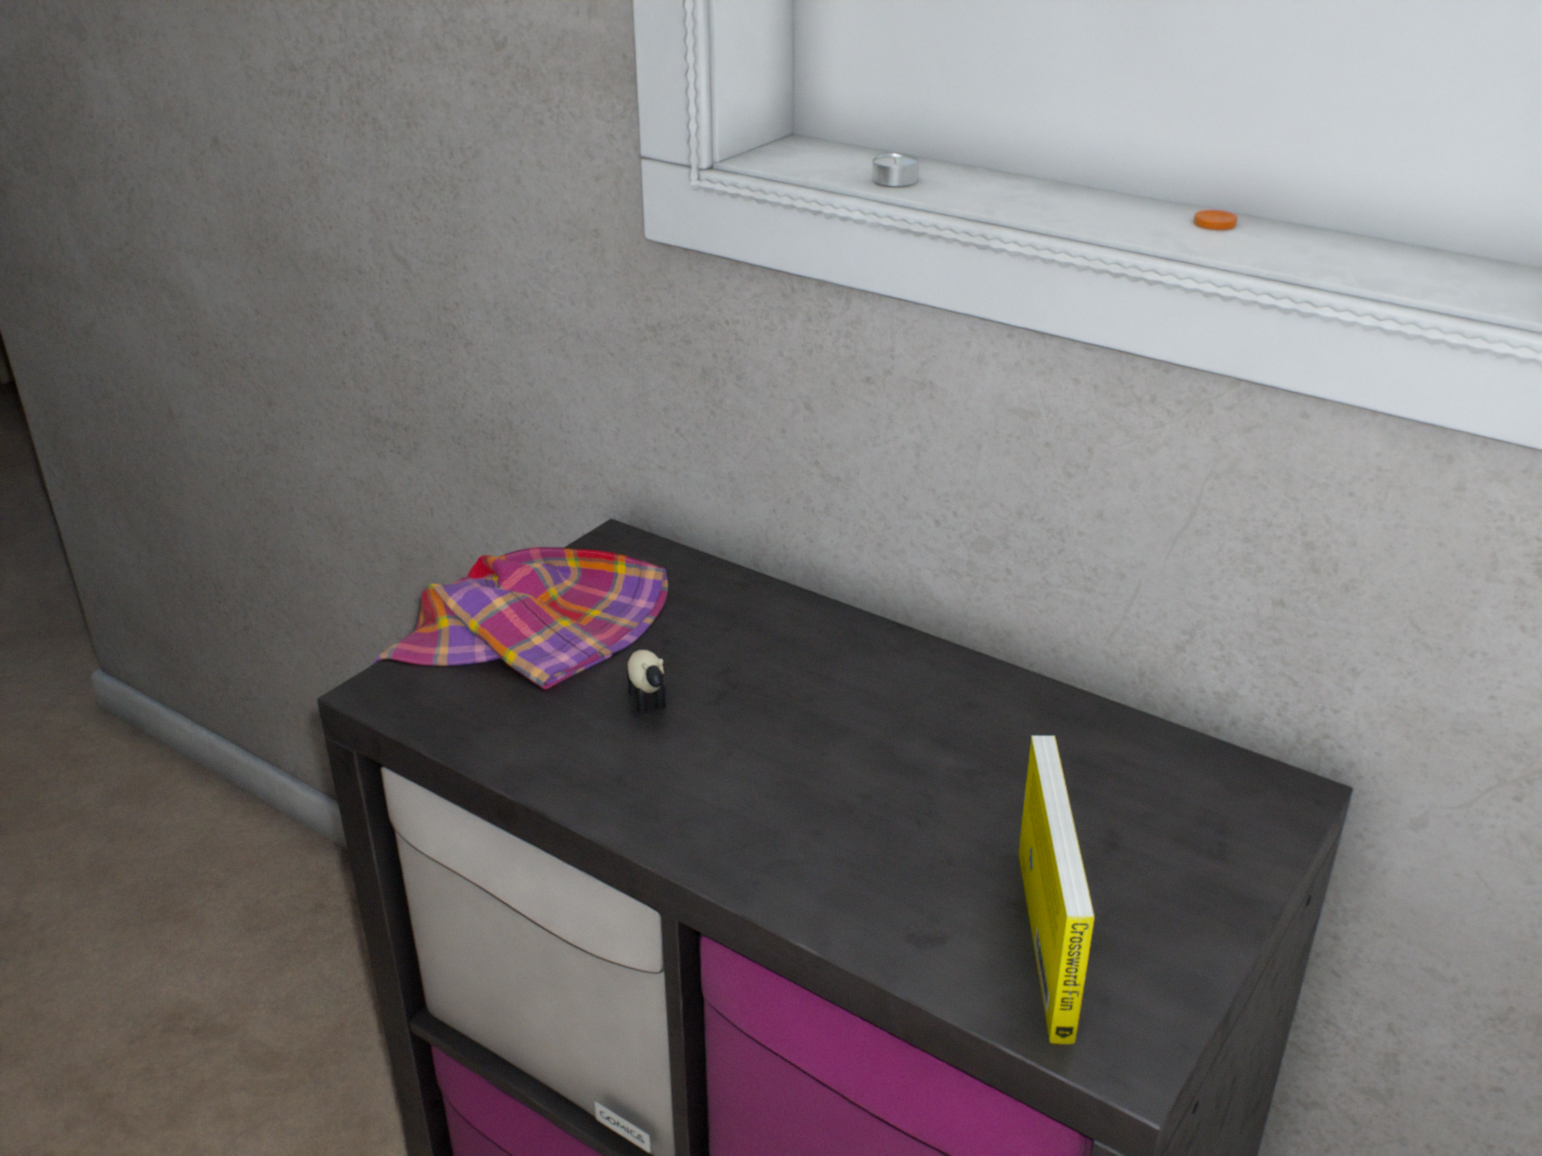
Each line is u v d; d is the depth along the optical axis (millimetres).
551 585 1373
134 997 1970
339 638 1991
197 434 1977
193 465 2019
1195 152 1135
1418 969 1209
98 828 2263
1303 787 1148
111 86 1746
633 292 1395
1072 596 1250
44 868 2187
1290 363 1033
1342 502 1072
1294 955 1157
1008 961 993
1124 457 1162
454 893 1304
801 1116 1134
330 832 2228
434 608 1332
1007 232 1120
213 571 2117
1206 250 1061
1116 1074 912
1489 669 1062
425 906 1343
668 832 1106
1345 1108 1318
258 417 1871
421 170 1494
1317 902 1177
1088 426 1169
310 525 1910
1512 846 1112
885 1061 1029
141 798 2324
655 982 1169
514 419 1578
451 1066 1448
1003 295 1144
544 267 1451
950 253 1156
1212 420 1104
